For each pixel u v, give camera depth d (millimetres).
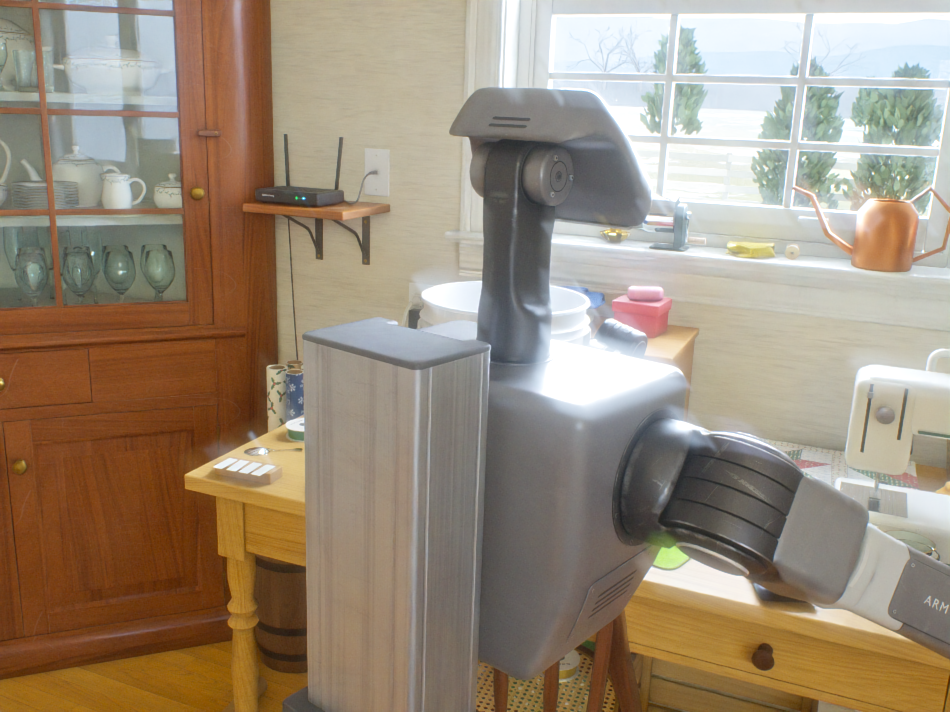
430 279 2338
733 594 1388
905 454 1479
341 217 2136
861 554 779
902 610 795
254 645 1885
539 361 865
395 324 822
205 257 2305
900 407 1463
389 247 2364
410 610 744
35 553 2337
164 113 2190
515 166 816
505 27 2117
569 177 836
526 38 2182
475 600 807
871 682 1360
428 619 760
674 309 2105
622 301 1948
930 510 1523
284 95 2389
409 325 2349
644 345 1521
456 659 802
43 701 2293
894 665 1341
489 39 2127
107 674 2407
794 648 1396
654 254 2042
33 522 2316
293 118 2393
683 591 1399
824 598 766
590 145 825
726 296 2042
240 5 2202
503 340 856
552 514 768
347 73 2303
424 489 724
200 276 2312
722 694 2158
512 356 858
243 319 2377
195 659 2484
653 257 2048
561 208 905
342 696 822
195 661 2475
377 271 2394
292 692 2360
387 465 730
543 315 864
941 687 1322
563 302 1782
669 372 856
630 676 1428
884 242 1858
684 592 1399
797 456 1927
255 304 2412
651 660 2181
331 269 2449
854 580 776
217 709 2285
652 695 2223
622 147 810
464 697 823
